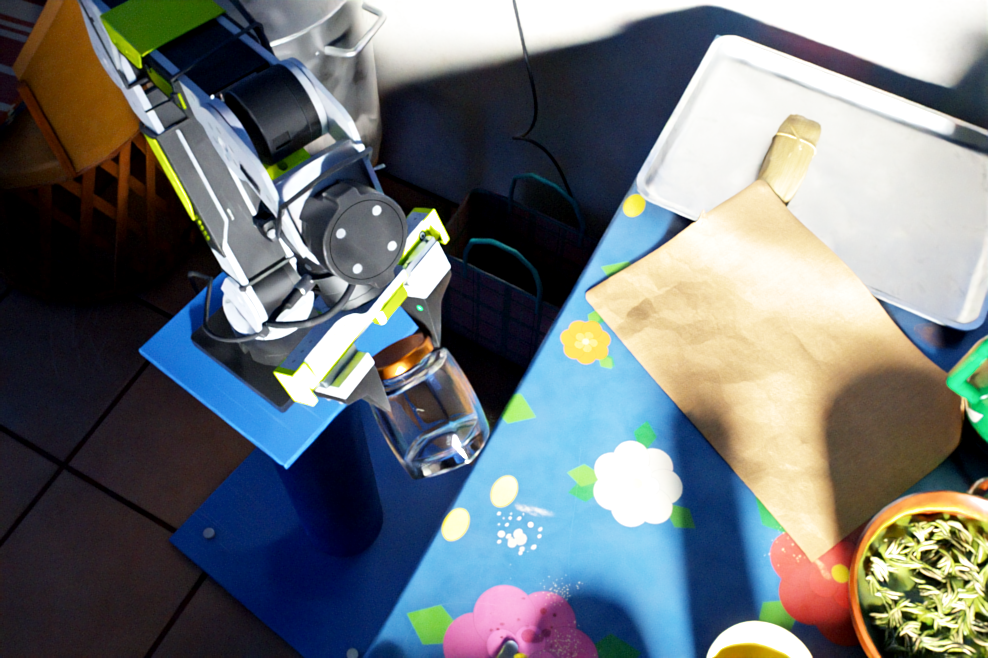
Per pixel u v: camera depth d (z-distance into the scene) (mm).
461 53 1567
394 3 1549
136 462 1742
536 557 899
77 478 1726
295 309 1023
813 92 1182
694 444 956
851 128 1155
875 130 1155
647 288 1041
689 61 1352
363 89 1354
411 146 1846
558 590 884
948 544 877
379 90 1754
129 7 723
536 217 1705
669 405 976
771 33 1249
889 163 1131
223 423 1782
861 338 1015
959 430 944
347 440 1280
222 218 898
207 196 881
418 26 1565
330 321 721
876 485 937
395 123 1812
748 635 792
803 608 880
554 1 1383
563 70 1486
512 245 1817
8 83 1553
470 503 923
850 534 914
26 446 1754
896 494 933
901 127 1158
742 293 1038
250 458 1735
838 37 1205
